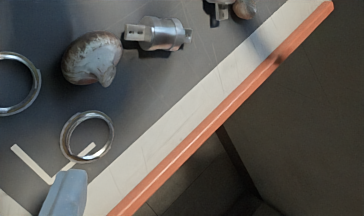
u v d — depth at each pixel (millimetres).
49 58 265
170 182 1459
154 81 327
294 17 431
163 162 351
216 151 1583
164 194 1454
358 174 882
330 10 450
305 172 1116
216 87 379
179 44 299
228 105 378
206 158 1555
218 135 1545
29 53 255
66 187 122
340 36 621
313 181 1115
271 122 1062
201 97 369
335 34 627
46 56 263
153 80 326
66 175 129
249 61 400
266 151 1248
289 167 1187
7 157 263
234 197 1739
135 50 307
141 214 1405
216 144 1573
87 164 305
